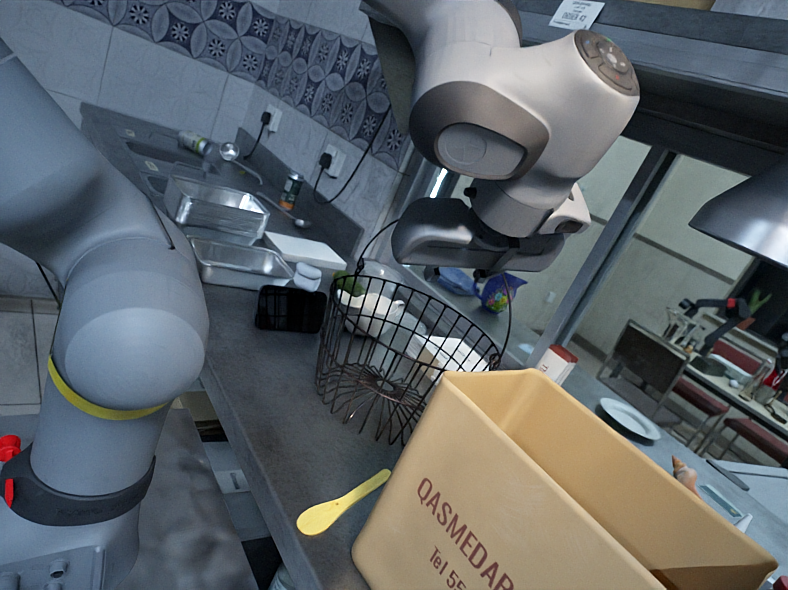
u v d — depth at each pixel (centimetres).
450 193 242.2
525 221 49.0
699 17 60.2
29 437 67.8
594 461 55.5
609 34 68.1
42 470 47.2
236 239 121.8
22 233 37.6
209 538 65.4
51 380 42.7
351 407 83.8
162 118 214.9
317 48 188.7
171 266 42.1
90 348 35.0
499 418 62.6
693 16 60.7
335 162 166.9
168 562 60.4
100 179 39.9
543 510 40.4
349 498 64.0
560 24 73.7
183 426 81.2
